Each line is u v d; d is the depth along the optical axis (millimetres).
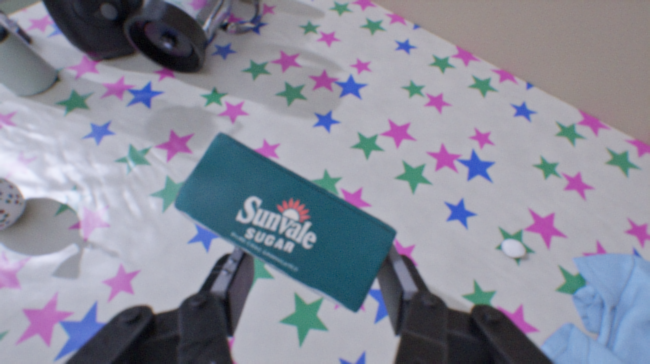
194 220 112
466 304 400
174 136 502
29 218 424
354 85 580
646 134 537
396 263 118
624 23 453
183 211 113
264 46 620
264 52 611
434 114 556
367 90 576
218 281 104
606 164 522
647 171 520
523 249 423
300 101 554
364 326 381
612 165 522
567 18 494
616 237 457
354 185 476
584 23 484
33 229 417
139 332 80
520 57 584
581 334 378
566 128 557
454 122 549
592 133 554
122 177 461
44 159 469
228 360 67
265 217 113
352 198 465
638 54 468
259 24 652
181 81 562
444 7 612
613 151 537
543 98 591
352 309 111
